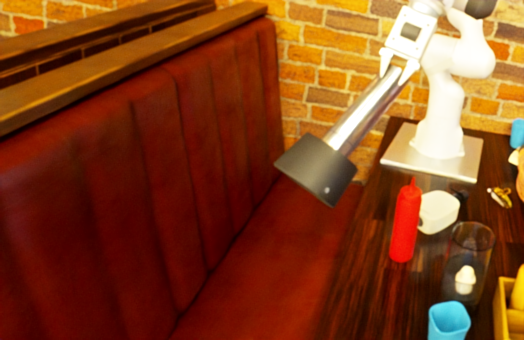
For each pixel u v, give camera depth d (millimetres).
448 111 1406
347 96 1655
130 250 829
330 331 786
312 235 1424
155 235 911
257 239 1349
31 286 619
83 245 709
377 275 937
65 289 673
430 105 1420
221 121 1178
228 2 1492
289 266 1279
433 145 1434
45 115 687
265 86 1461
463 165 1441
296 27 1548
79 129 703
